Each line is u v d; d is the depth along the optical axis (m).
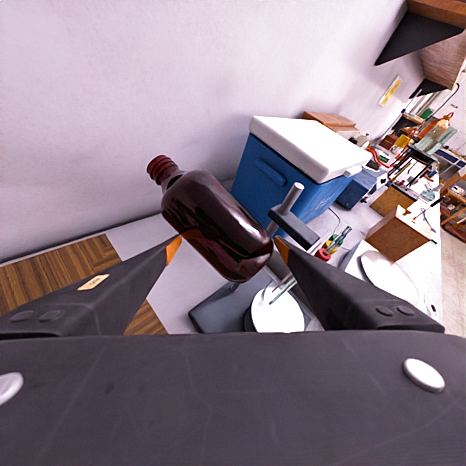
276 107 0.514
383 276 0.396
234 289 0.362
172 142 0.371
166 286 0.352
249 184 0.445
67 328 0.053
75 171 0.291
